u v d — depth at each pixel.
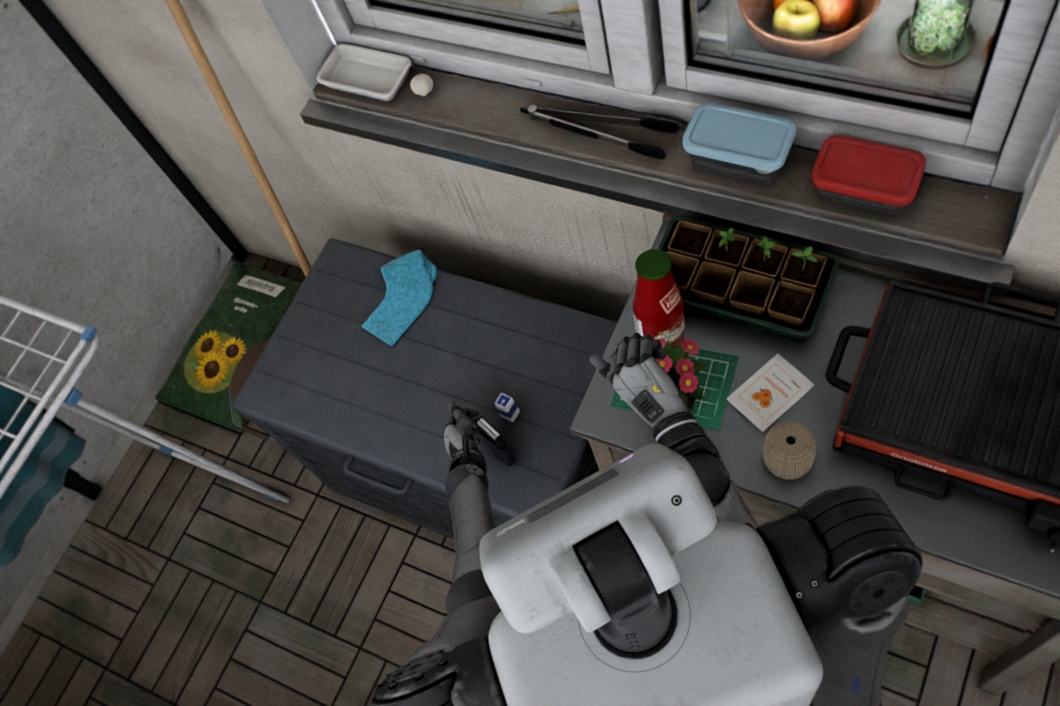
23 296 2.213
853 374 1.507
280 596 2.394
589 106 1.741
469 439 1.706
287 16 1.776
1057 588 1.316
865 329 1.467
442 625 1.148
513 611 0.714
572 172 1.725
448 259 2.340
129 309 2.523
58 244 2.258
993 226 1.480
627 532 0.705
